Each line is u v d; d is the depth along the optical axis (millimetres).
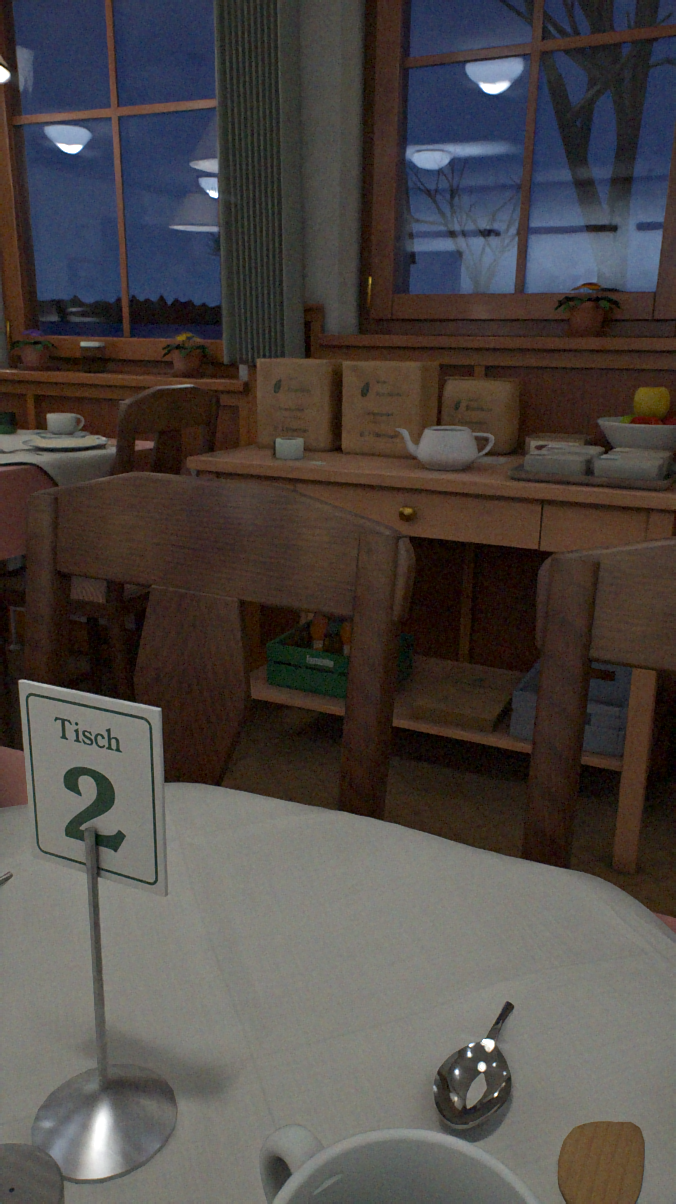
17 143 2997
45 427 3021
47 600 861
